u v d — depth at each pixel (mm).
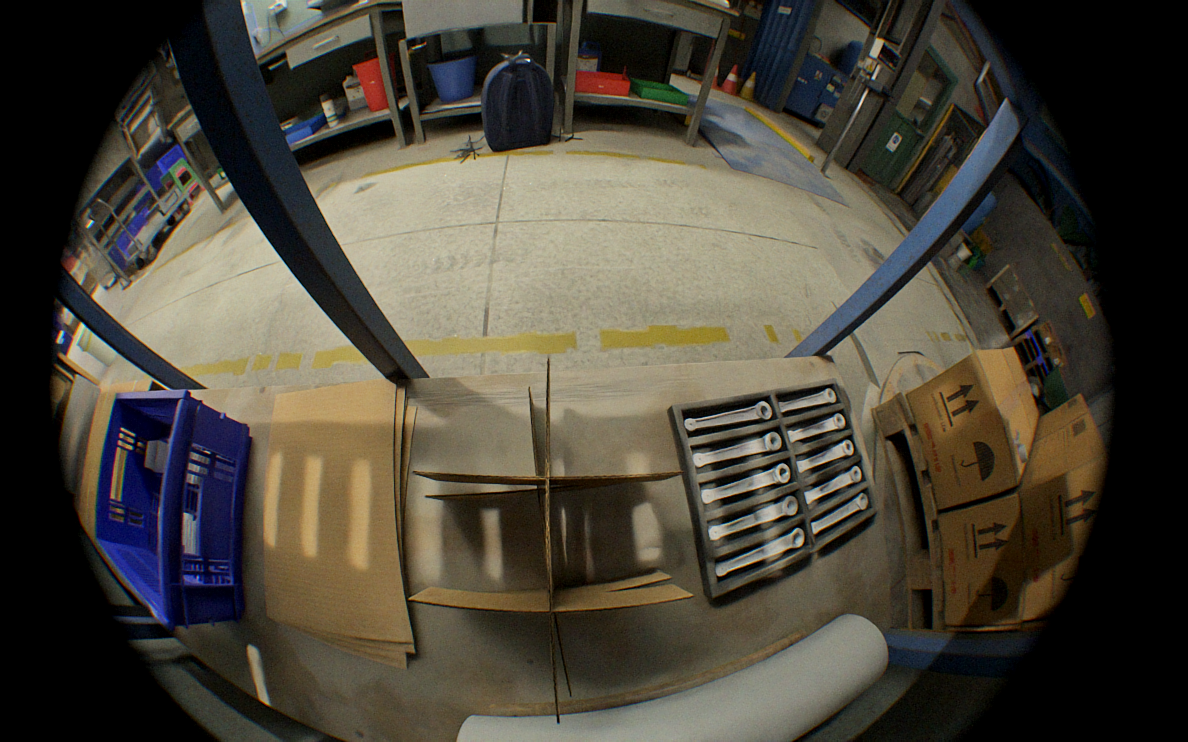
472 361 681
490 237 883
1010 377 348
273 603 197
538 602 216
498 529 316
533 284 803
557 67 1413
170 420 226
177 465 147
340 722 139
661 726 155
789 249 1045
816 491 349
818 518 338
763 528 332
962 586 244
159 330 572
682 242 955
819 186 1521
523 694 220
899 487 553
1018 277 1673
